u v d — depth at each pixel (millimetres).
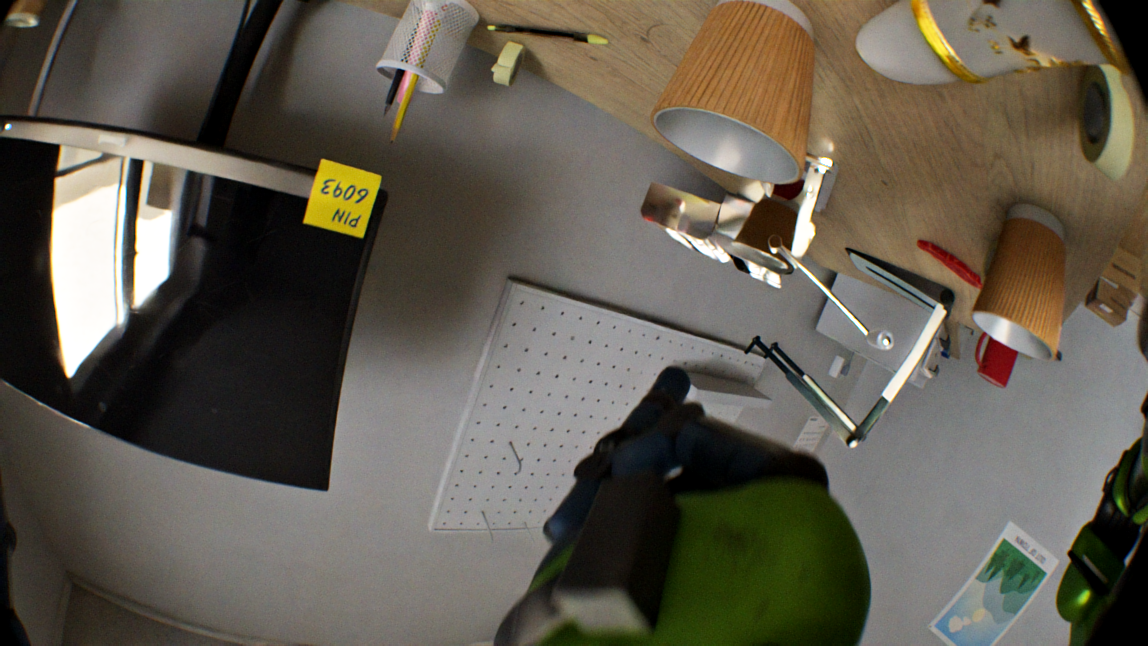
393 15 375
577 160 598
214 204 216
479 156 535
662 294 772
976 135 144
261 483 556
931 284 482
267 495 568
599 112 581
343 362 315
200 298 236
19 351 119
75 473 326
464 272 592
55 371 160
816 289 1039
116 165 155
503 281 624
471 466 701
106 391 205
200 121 338
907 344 748
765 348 766
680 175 688
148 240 195
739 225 414
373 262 528
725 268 825
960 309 496
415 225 535
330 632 763
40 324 138
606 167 623
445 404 661
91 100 208
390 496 682
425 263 562
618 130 606
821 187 418
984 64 64
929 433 1148
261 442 306
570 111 562
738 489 80
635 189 660
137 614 430
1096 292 361
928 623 781
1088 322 458
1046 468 557
